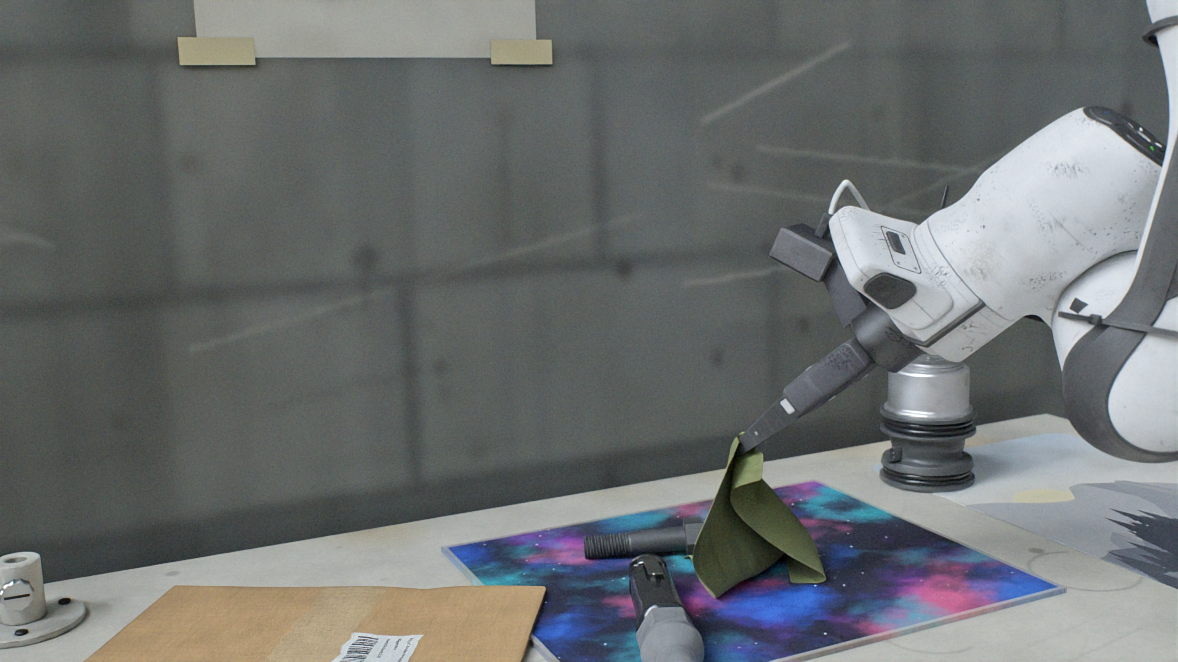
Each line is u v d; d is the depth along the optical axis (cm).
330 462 103.3
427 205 103.6
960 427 107.3
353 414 103.6
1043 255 68.9
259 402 99.9
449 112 103.2
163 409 96.5
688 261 116.0
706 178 115.5
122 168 92.4
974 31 127.2
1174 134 60.6
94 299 93.0
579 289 111.3
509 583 87.9
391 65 100.4
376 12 99.0
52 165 90.3
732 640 76.9
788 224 120.4
